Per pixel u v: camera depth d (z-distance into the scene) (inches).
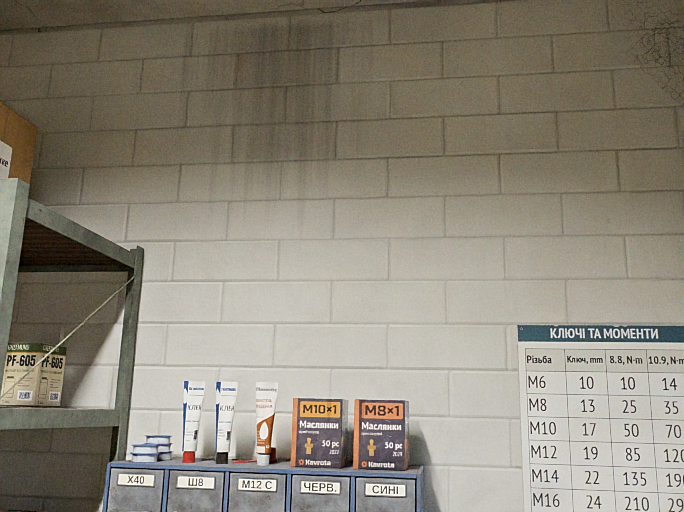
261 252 61.69
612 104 60.07
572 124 60.14
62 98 68.95
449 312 57.83
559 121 60.43
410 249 59.70
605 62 61.05
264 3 65.56
